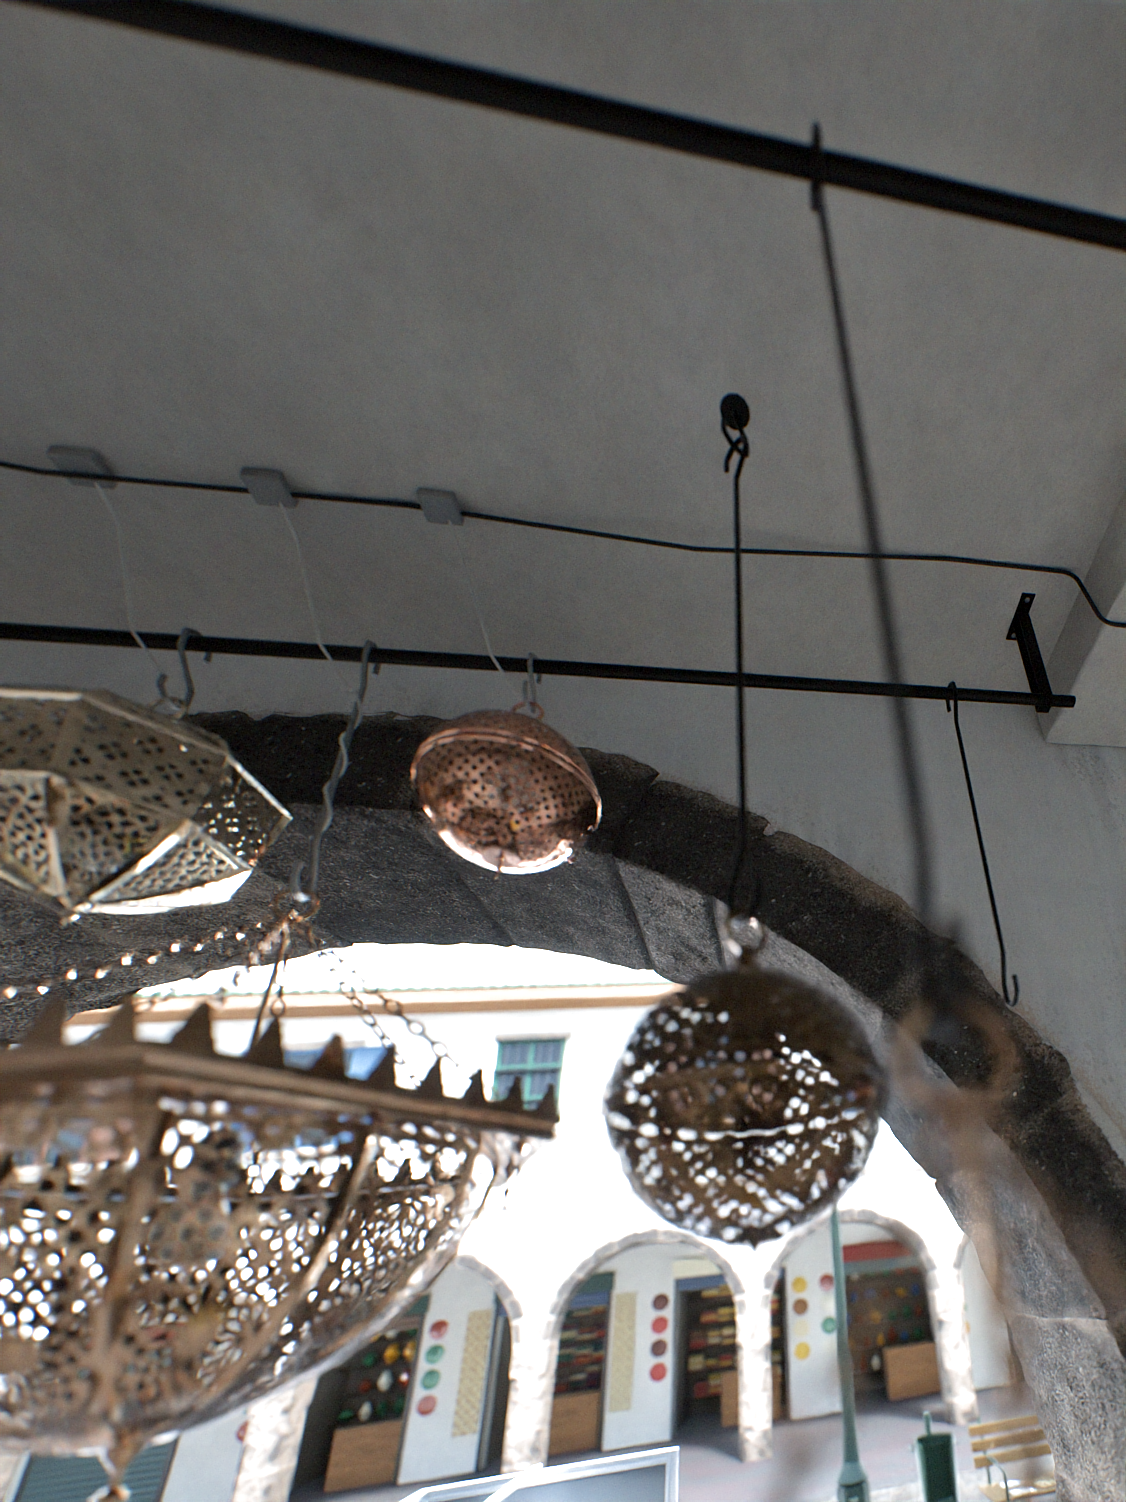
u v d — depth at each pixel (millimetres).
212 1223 499
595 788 919
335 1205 557
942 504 1080
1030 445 1015
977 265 825
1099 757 1439
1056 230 639
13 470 905
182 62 634
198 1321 504
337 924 1349
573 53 654
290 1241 534
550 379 880
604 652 1256
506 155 706
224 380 845
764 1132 413
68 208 706
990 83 698
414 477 964
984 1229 213
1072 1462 1154
